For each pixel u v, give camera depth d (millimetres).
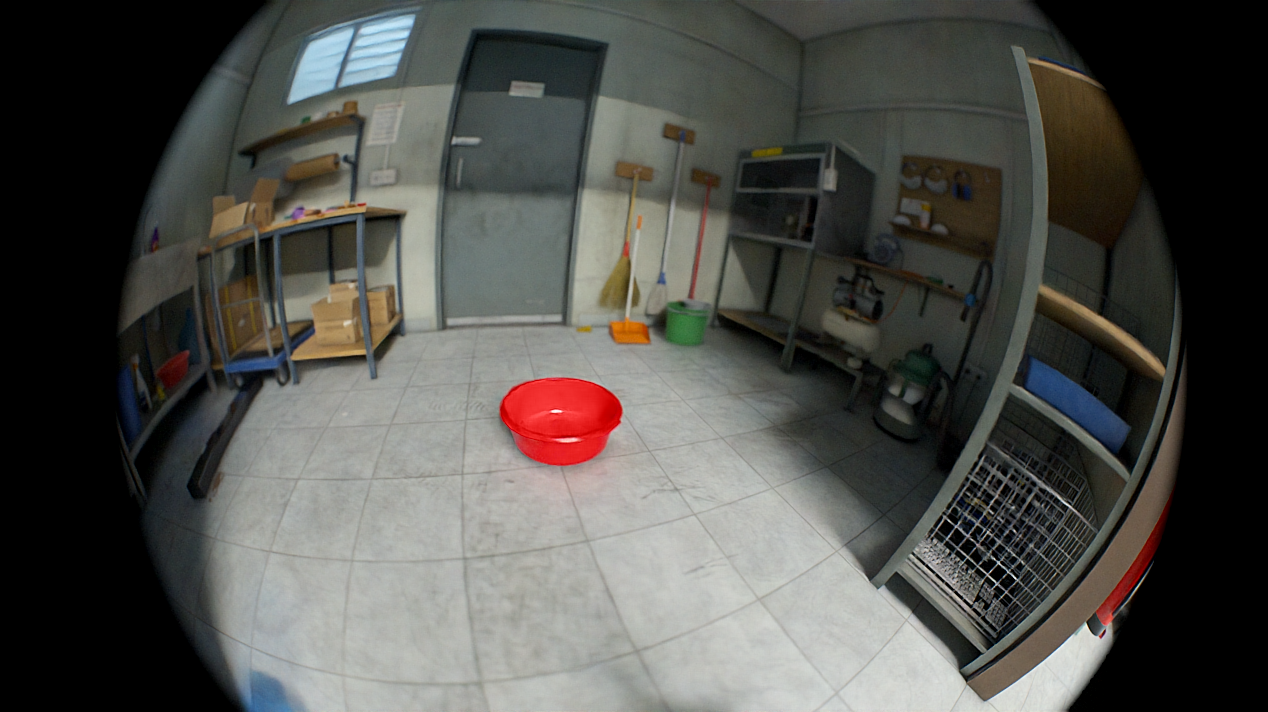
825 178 1536
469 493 780
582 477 931
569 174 1886
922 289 1586
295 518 468
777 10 1433
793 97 2079
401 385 1199
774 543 770
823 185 1567
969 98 833
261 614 187
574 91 1616
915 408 1250
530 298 2143
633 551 715
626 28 1405
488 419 1111
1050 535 347
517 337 1917
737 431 1281
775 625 543
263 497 448
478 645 420
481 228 1804
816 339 1993
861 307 1591
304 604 298
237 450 504
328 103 825
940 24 642
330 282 1326
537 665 417
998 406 388
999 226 1007
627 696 389
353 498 623
